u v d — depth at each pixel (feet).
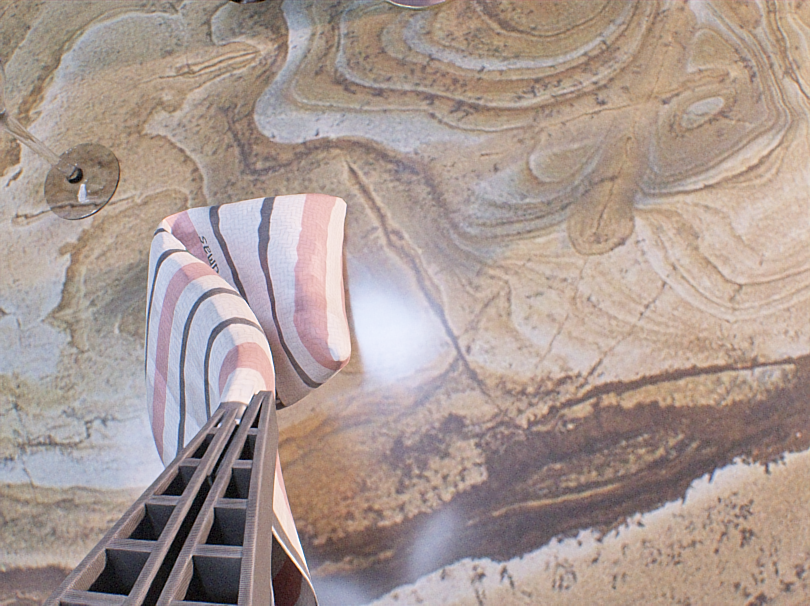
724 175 1.064
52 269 1.041
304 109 1.113
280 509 0.540
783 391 0.958
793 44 1.144
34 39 1.185
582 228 1.041
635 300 1.005
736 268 1.017
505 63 1.132
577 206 1.052
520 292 1.013
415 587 0.894
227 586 0.292
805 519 0.901
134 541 0.287
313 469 0.944
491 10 1.167
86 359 0.996
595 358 0.981
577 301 1.007
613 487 0.927
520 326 0.998
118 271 1.037
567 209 1.051
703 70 1.126
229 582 0.290
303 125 1.104
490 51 1.140
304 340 0.792
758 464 0.928
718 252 1.025
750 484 0.920
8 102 1.143
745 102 1.106
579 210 1.050
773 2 1.175
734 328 0.989
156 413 0.802
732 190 1.056
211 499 0.323
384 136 1.094
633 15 1.162
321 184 1.072
